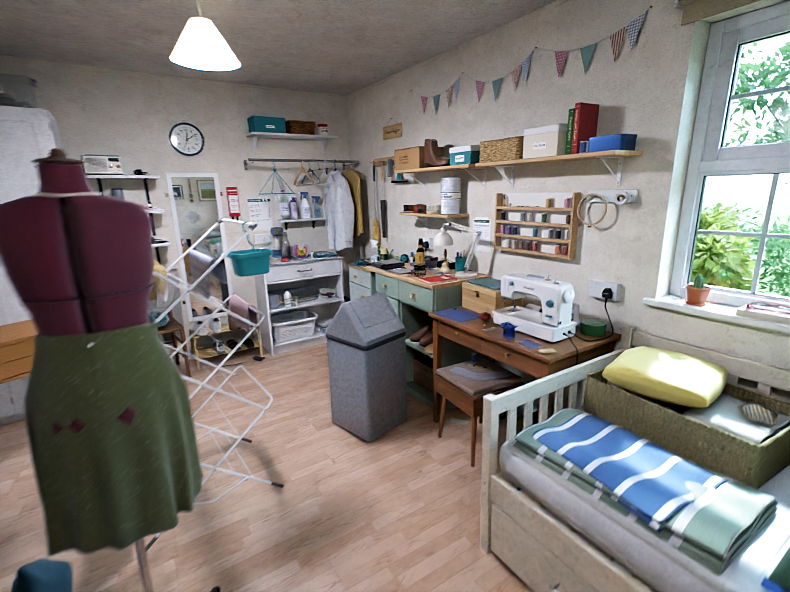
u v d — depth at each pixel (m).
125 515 1.142
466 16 2.352
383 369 2.505
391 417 2.629
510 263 2.716
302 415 2.872
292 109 3.959
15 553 1.857
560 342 2.048
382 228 3.883
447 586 1.630
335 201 4.121
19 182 2.664
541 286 2.077
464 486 2.158
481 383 2.280
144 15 2.268
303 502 2.078
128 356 1.098
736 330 1.750
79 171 1.022
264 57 2.980
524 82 2.426
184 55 2.056
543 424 1.685
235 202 3.804
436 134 3.141
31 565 1.467
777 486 1.388
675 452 1.531
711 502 1.246
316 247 4.348
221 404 3.054
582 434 1.597
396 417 2.666
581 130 2.025
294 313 4.280
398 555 1.769
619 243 2.098
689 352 1.859
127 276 1.074
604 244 2.164
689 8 1.718
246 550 1.816
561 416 1.722
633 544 1.228
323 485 2.191
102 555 1.824
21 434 2.763
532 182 2.479
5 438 2.725
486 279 2.656
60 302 1.012
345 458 2.403
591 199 2.168
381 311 2.557
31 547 1.884
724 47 1.763
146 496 1.164
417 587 1.629
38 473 1.151
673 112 1.822
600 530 1.305
